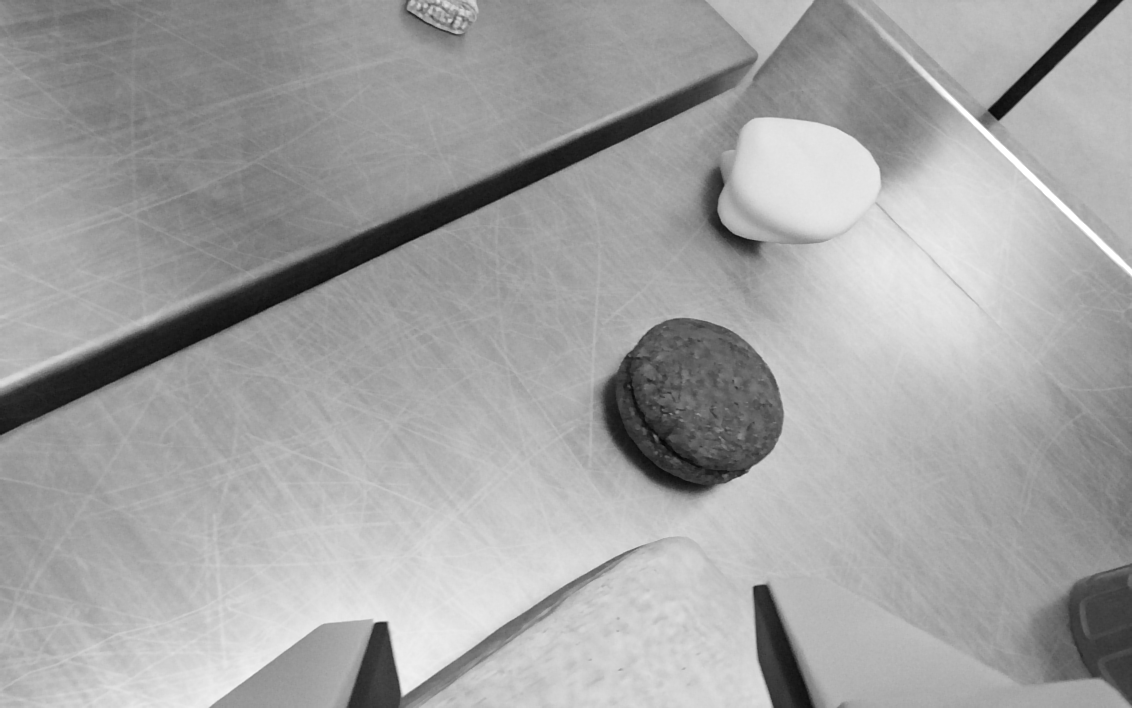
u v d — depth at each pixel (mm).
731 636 231
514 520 274
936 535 351
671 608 229
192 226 295
